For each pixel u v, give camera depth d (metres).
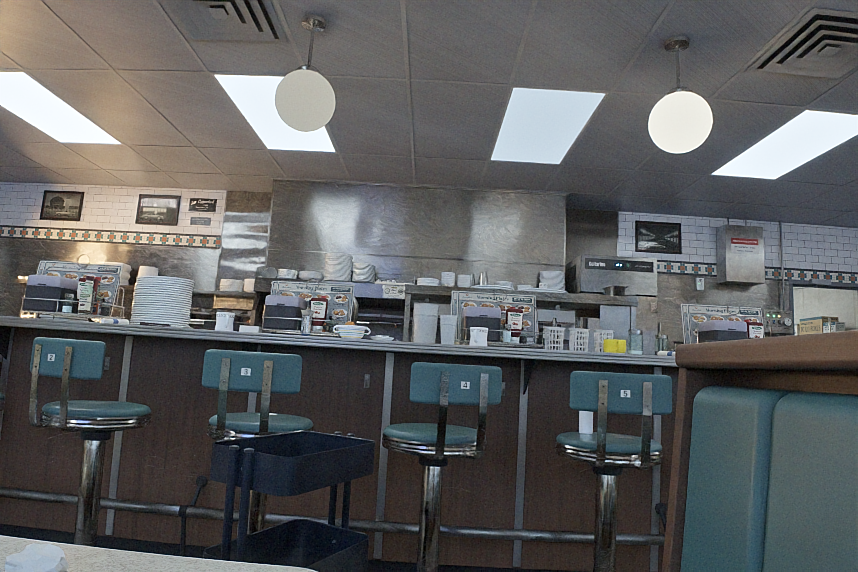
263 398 1.686
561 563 2.316
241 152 4.593
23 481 2.375
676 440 0.654
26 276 5.585
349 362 2.445
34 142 4.529
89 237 5.640
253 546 1.474
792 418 0.453
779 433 0.468
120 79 3.388
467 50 2.903
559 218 5.179
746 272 5.350
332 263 4.869
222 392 1.688
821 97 3.066
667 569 0.626
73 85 3.482
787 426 0.458
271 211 5.205
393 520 2.347
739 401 0.541
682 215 5.624
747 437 0.516
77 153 4.777
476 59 2.986
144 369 2.445
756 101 3.200
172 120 3.996
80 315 2.444
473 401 1.708
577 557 2.319
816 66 2.732
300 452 1.658
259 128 4.082
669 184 4.748
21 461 2.388
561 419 2.403
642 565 2.311
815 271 5.539
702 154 4.048
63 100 3.700
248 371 1.694
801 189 4.611
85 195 5.706
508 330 2.637
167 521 2.350
